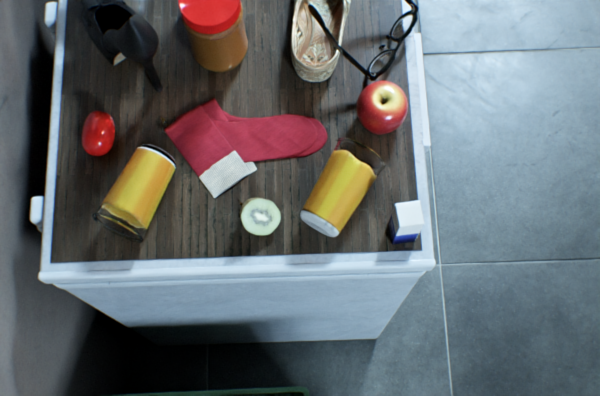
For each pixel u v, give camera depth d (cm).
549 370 186.9
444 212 199.4
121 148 114.5
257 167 113.0
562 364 187.2
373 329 171.9
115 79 117.9
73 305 147.0
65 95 117.3
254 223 107.3
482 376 186.9
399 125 110.6
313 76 113.8
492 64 211.5
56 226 111.2
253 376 188.4
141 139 114.8
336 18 118.7
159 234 110.4
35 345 125.6
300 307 139.6
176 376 188.9
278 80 117.1
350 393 186.6
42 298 129.7
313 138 113.6
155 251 109.7
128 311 138.4
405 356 188.8
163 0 121.8
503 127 205.9
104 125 110.9
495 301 192.2
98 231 110.8
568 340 188.9
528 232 197.2
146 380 188.8
